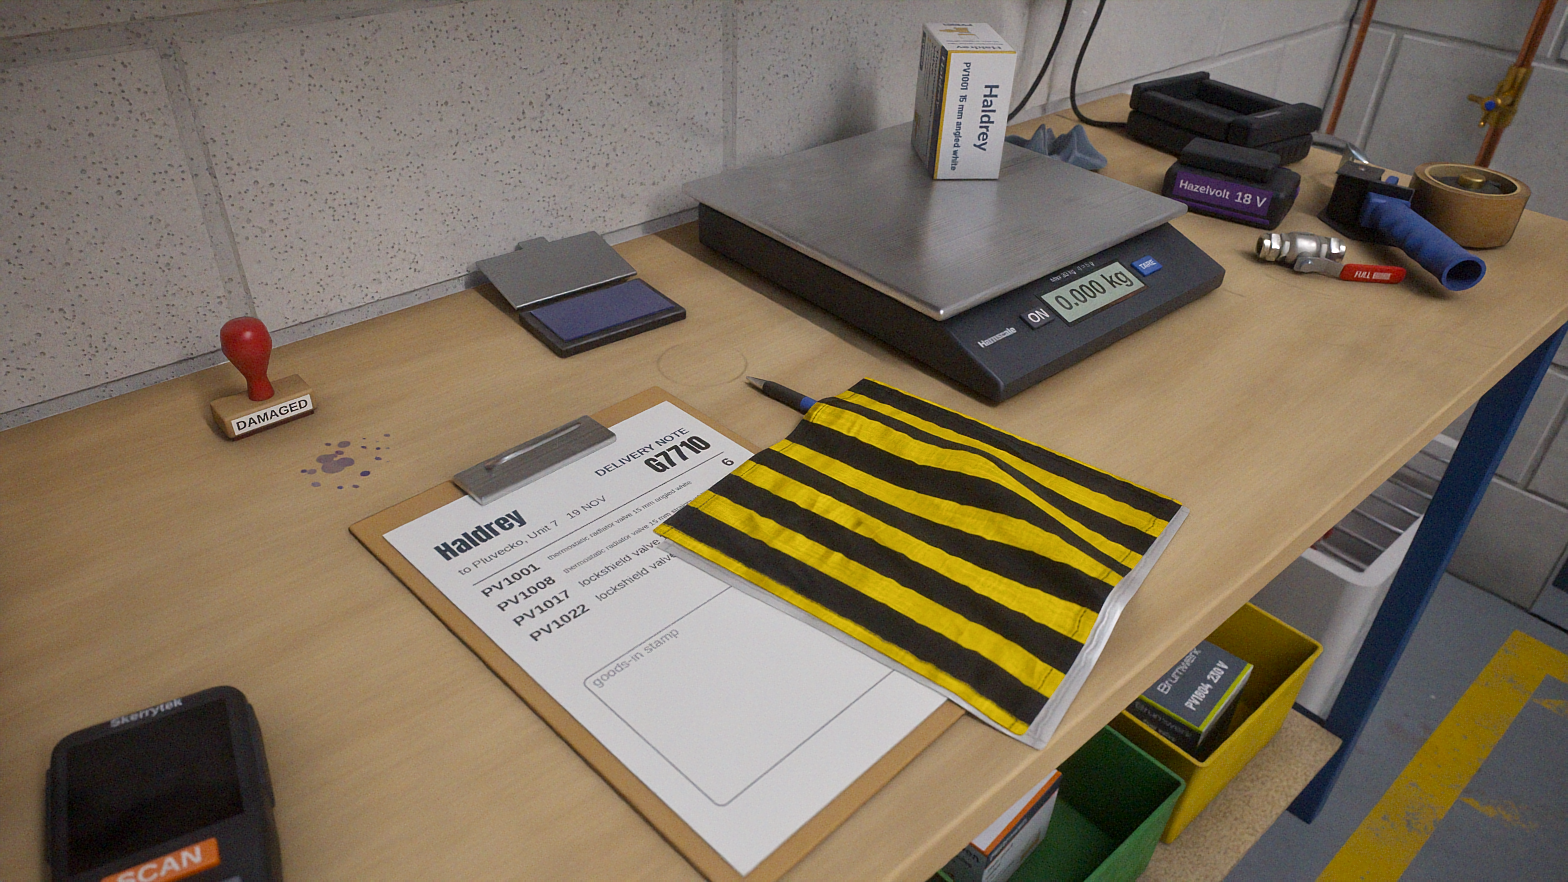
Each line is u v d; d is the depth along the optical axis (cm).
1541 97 161.2
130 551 59.0
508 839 44.8
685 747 48.4
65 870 40.0
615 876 43.5
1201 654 137.1
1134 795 122.8
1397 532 158.9
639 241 95.2
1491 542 190.6
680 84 92.5
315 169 74.9
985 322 76.2
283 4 69.1
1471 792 157.6
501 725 49.8
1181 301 85.6
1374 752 163.3
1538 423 177.8
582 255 87.8
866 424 69.3
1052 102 131.3
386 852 44.1
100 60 63.5
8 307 66.0
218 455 66.7
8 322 66.4
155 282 71.1
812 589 57.0
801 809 45.9
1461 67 167.7
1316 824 152.3
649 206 96.2
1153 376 78.2
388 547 59.4
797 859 44.0
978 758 49.0
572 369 76.6
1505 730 167.6
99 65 63.6
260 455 66.8
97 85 63.9
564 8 82.0
